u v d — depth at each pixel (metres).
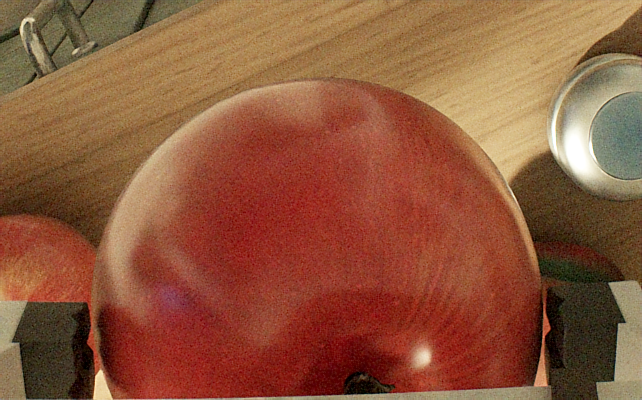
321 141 0.211
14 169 0.562
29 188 0.563
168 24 0.558
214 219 0.206
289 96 0.226
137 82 0.558
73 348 0.212
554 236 0.565
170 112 0.559
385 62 0.556
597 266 0.524
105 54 0.559
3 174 0.563
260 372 0.197
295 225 0.201
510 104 0.558
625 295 0.214
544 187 0.562
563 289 0.219
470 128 0.559
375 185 0.205
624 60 0.528
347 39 0.555
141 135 0.560
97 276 0.228
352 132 0.213
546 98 0.558
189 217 0.209
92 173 0.562
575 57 0.556
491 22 0.554
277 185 0.206
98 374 0.573
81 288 0.509
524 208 0.563
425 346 0.202
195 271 0.204
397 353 0.204
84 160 0.562
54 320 0.218
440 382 0.202
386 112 0.221
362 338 0.201
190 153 0.221
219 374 0.199
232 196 0.207
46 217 0.531
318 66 0.557
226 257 0.202
